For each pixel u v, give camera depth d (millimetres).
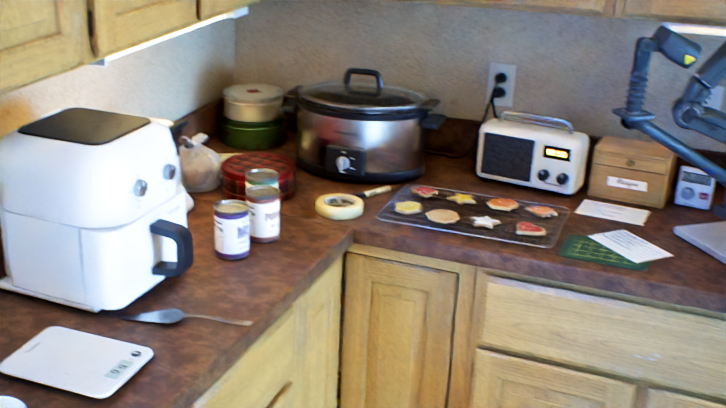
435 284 2245
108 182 1739
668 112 2446
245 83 2960
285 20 2825
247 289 1955
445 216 2238
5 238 1918
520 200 2353
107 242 1764
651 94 2448
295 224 2262
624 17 2126
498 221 2210
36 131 1819
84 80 2279
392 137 2440
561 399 2188
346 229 2234
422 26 2649
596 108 2521
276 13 2830
